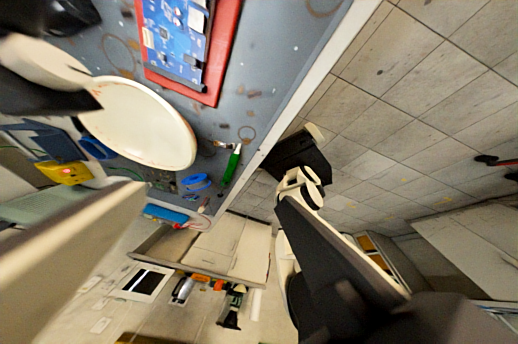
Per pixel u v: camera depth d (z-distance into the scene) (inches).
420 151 33.02
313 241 2.07
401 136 31.20
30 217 12.88
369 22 20.28
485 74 22.06
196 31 4.51
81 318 37.29
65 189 16.22
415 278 47.64
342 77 25.41
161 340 38.57
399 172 38.27
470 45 20.22
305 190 19.03
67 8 4.55
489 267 33.10
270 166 37.40
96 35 5.67
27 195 14.38
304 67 5.27
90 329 36.45
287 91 5.96
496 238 34.52
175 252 58.77
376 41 21.50
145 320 39.77
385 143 33.01
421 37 20.46
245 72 5.72
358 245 62.92
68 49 6.24
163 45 5.03
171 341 39.42
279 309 55.99
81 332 35.62
